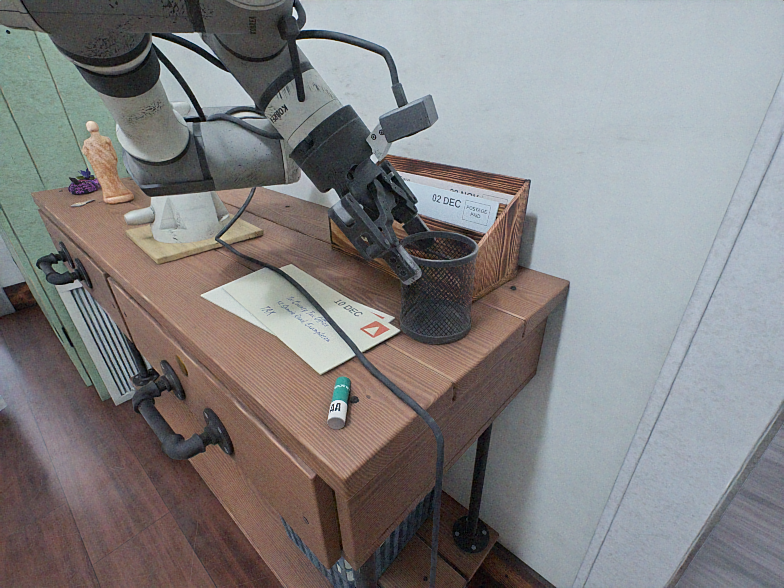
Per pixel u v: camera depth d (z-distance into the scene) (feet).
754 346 1.385
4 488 3.905
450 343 1.397
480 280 1.611
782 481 3.861
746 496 3.731
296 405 1.144
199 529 3.529
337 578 2.347
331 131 1.138
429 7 1.774
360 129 1.185
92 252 2.217
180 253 2.050
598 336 1.815
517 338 1.518
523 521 2.674
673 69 1.293
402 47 1.943
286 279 1.805
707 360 1.502
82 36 0.824
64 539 3.468
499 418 2.458
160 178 1.367
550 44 1.506
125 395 4.895
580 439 2.100
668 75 1.307
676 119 1.336
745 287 1.340
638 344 1.705
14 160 3.660
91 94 3.905
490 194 1.747
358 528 1.212
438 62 1.843
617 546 2.139
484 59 1.695
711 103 1.262
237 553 3.348
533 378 2.160
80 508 3.714
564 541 2.476
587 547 2.361
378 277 1.851
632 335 1.708
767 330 1.343
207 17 0.850
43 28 0.799
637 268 1.594
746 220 1.274
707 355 1.496
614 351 1.790
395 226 1.893
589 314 1.805
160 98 1.113
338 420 1.047
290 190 3.086
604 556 2.230
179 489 3.871
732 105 1.231
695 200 1.383
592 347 1.855
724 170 1.301
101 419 4.670
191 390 1.710
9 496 3.830
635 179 1.482
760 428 1.467
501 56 1.643
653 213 1.484
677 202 1.421
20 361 5.638
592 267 1.715
